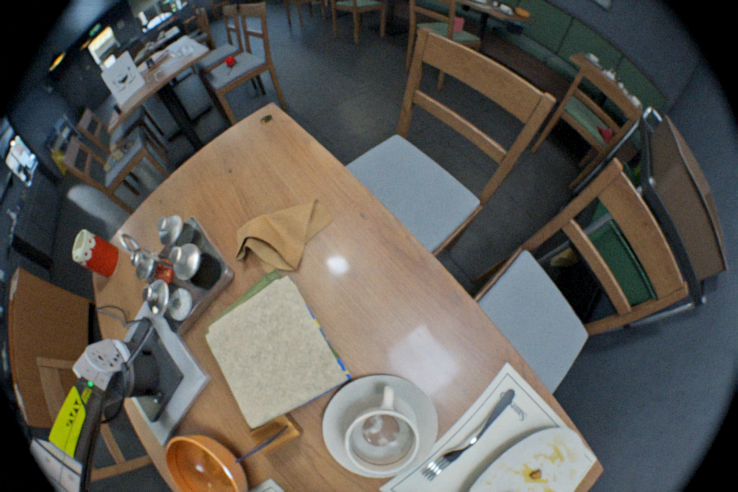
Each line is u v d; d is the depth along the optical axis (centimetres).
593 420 42.3
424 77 172.6
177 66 75.1
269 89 170.2
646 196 31.0
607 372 52.5
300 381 28.4
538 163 139.7
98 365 14.7
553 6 100.7
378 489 24.5
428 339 32.6
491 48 178.2
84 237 26.1
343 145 141.4
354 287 35.4
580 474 19.1
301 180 42.1
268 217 38.5
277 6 319.7
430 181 75.5
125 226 40.2
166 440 24.0
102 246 31.7
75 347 66.6
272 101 162.6
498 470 23.2
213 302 34.4
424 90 164.5
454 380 30.5
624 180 31.8
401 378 30.8
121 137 104.7
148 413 23.9
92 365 13.7
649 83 69.0
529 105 43.1
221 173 43.6
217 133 148.3
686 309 24.1
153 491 57.9
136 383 21.2
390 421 27.4
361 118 150.6
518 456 23.9
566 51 131.0
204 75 115.0
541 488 20.9
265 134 47.1
